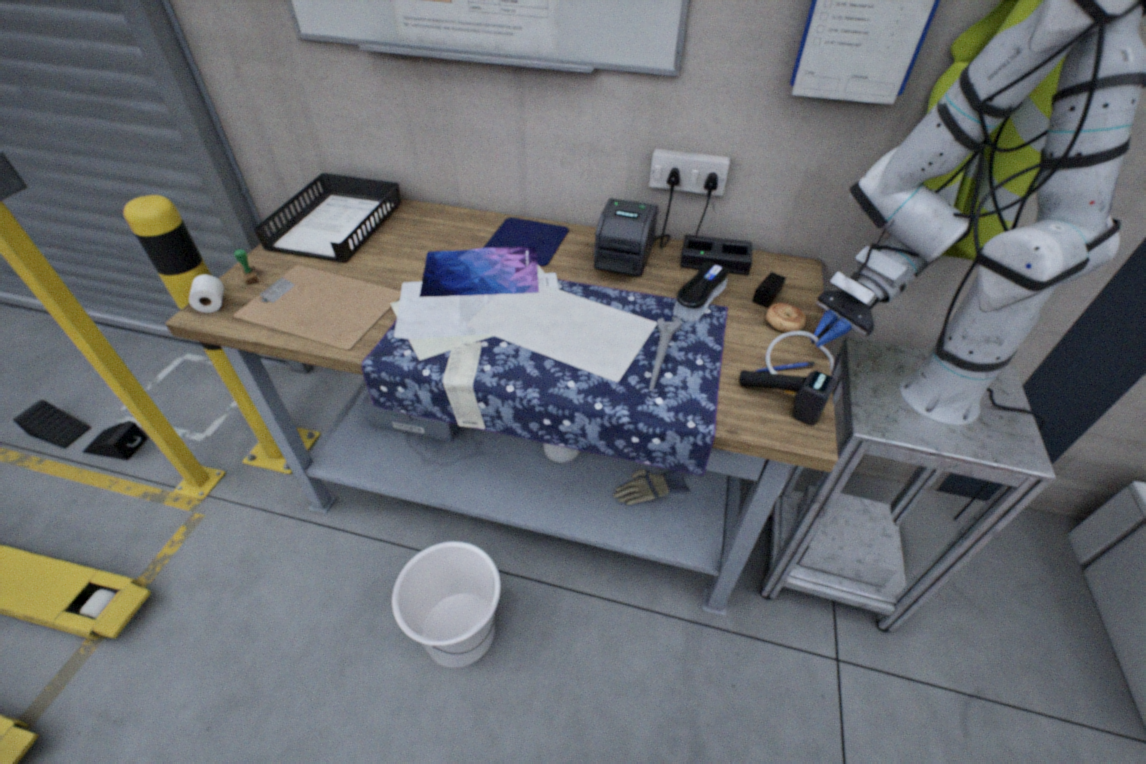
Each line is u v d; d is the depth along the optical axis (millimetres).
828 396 1078
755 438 1109
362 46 1435
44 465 2089
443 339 1301
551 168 1582
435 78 1493
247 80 1638
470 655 1567
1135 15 865
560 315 1366
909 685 1597
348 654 1638
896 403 1266
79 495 2002
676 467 1203
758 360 1266
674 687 1586
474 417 1263
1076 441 1758
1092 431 1719
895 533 1776
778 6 1202
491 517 1705
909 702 1567
